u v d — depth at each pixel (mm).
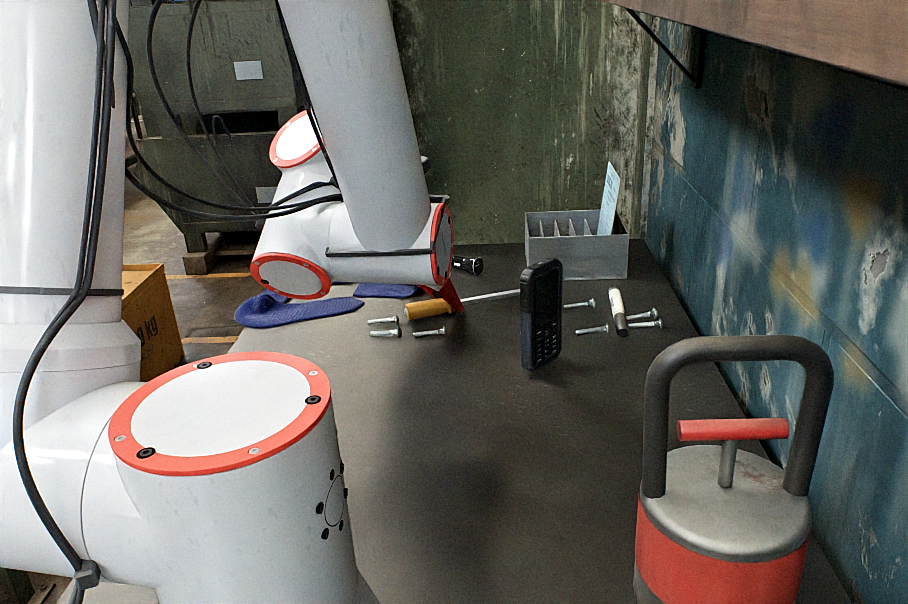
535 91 1284
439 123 1316
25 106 395
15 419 356
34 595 1670
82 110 412
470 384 818
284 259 667
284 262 672
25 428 390
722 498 472
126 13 445
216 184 3347
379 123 553
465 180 1359
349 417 769
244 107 3186
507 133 1318
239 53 3095
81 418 391
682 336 894
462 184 1362
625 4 574
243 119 3886
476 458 693
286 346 927
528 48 1254
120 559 373
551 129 1311
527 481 658
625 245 1045
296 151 725
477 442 716
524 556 574
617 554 571
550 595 537
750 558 438
